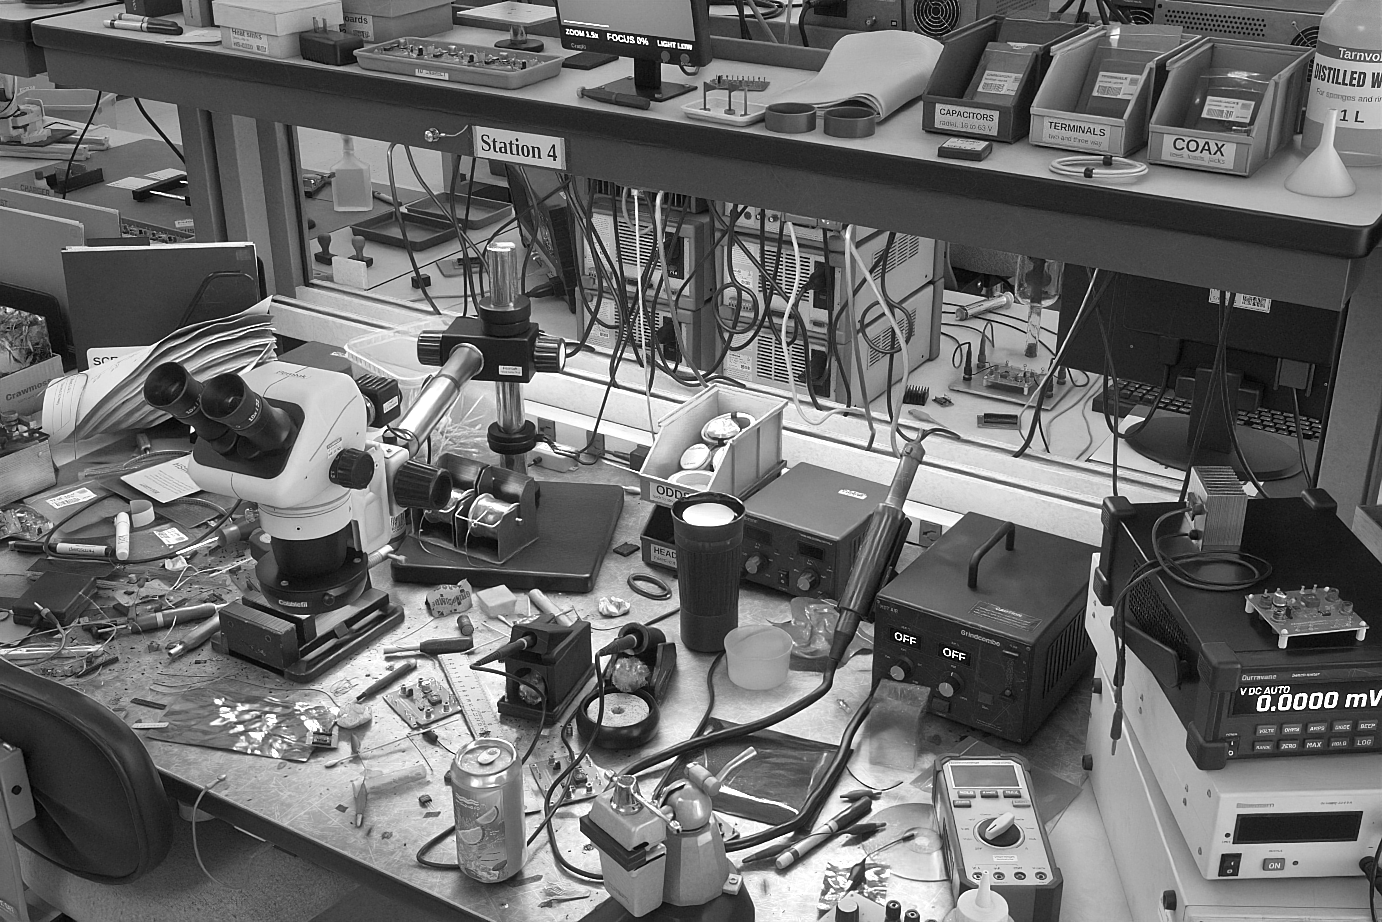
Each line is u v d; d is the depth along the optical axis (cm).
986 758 164.2
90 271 255.8
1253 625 134.6
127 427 245.4
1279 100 161.8
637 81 192.3
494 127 194.0
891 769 171.4
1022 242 163.4
